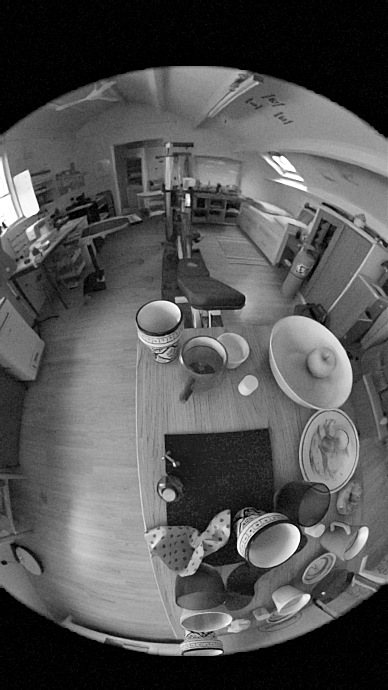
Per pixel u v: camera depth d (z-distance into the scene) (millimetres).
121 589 435
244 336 410
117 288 1756
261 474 259
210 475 260
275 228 1986
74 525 709
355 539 111
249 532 141
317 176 958
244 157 1796
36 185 730
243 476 259
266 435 296
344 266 1122
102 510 820
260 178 2217
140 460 270
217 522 194
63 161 1002
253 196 2653
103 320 1601
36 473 854
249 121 574
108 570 537
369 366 1304
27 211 909
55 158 796
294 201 2158
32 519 620
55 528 647
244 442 290
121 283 1895
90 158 1407
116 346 1458
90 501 840
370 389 1009
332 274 1312
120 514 825
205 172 2176
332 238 1120
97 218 2052
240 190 2377
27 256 1057
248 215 2592
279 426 308
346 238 967
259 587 123
